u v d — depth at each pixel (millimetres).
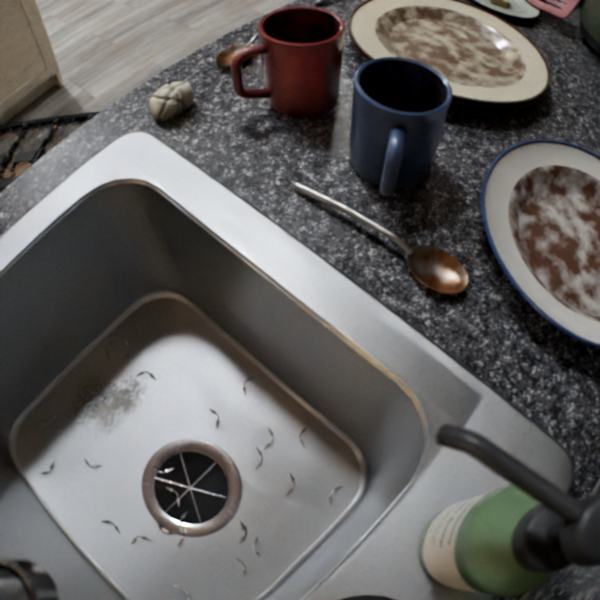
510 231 397
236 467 509
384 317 381
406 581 289
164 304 600
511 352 371
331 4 609
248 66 532
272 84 458
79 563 424
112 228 494
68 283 487
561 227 423
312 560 417
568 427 340
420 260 405
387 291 396
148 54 2005
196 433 527
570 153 441
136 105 504
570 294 390
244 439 525
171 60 1969
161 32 2100
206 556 463
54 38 2184
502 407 347
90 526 471
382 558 298
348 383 425
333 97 478
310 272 400
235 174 452
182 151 467
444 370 361
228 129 481
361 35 521
